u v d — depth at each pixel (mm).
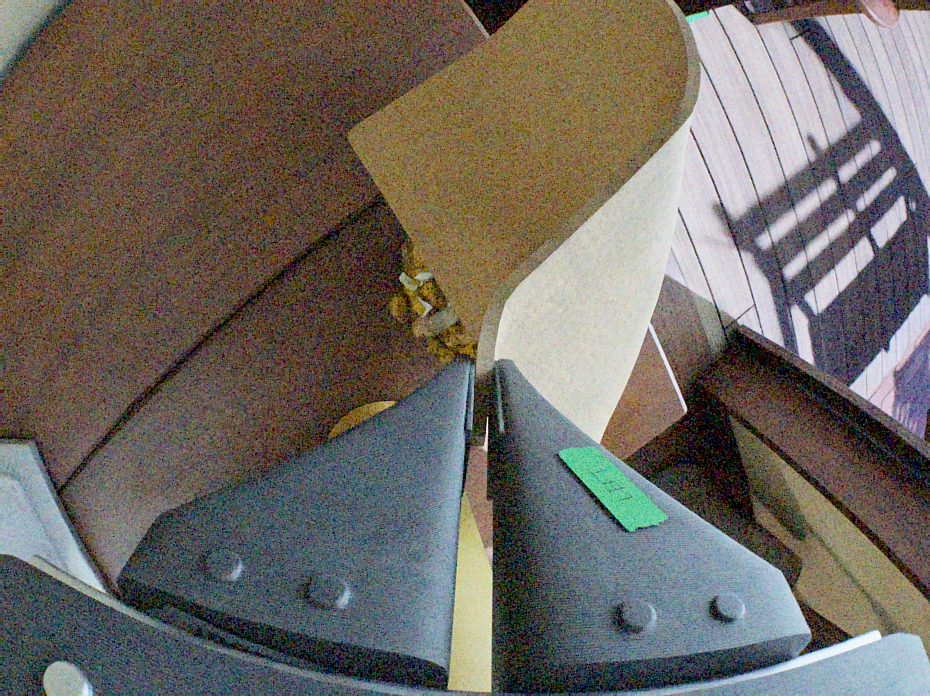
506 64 179
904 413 1804
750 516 1458
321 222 215
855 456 798
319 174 207
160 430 234
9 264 176
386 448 74
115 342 211
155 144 182
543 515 62
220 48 172
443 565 53
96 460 231
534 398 98
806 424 953
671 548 56
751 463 1232
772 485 1143
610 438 297
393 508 60
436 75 187
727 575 51
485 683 107
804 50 995
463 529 175
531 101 178
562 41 164
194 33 165
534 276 115
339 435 76
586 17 153
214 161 193
